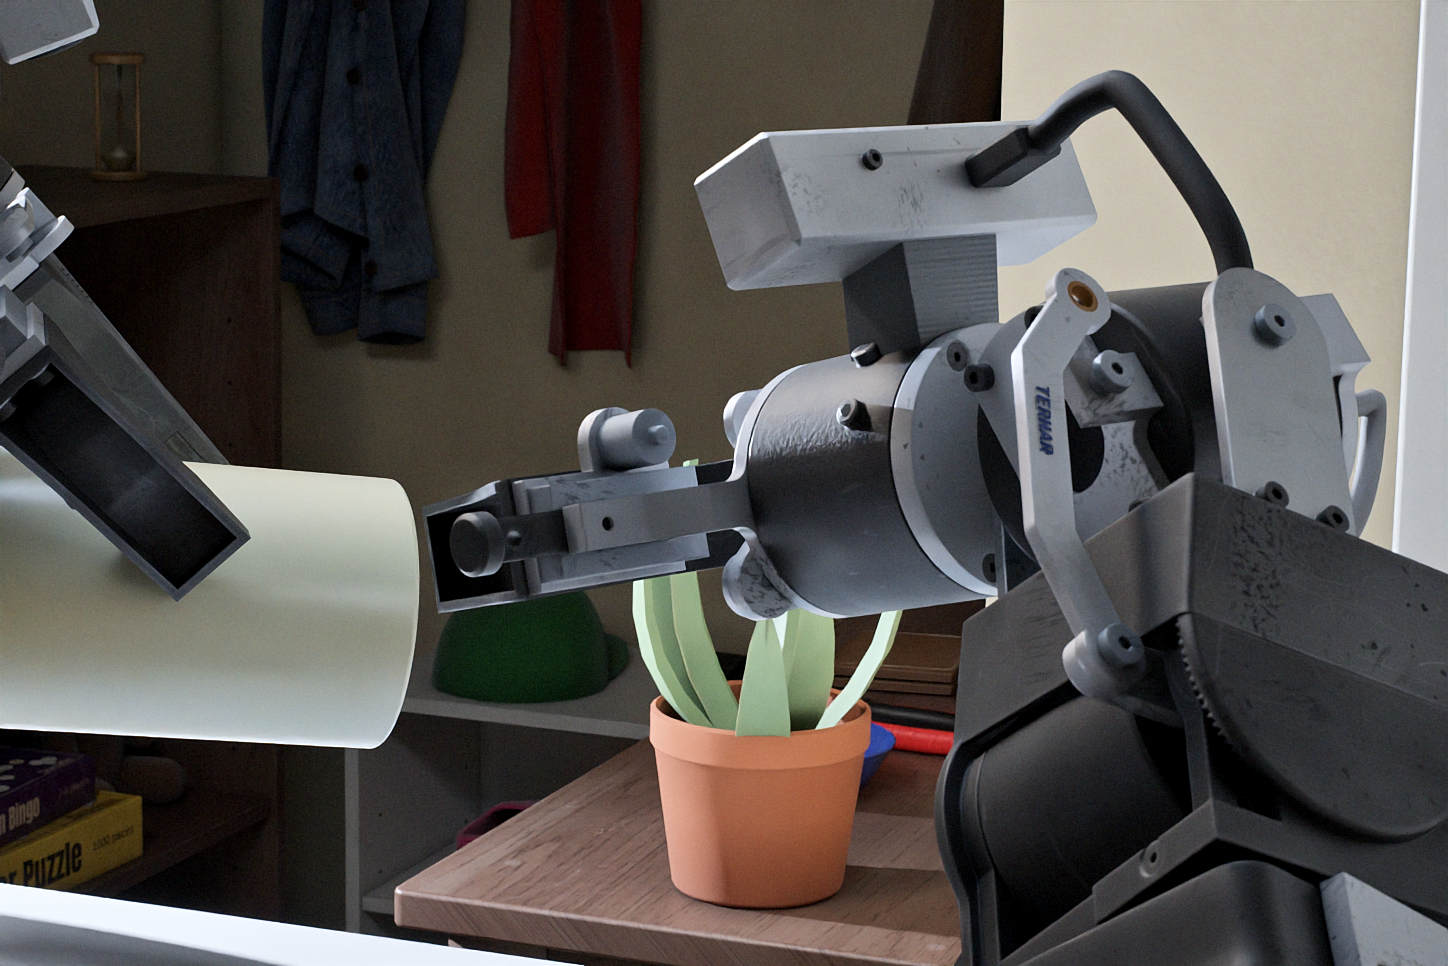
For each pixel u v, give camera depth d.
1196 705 0.545
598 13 3.524
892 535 0.655
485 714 3.364
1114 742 0.560
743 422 0.691
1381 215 1.471
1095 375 0.590
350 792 3.438
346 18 3.505
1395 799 0.547
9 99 3.346
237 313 3.264
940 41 3.284
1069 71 1.514
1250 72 1.483
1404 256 1.470
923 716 2.094
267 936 1.646
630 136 3.485
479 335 3.678
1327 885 0.529
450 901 1.743
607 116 3.553
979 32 3.204
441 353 3.699
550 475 0.686
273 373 3.260
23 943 0.332
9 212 0.819
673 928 1.698
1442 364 1.459
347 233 3.617
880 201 0.657
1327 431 0.601
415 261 3.563
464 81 3.635
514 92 3.484
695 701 1.775
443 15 3.603
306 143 3.532
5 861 2.920
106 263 3.311
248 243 3.247
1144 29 1.498
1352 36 1.463
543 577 0.675
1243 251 0.622
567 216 3.587
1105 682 0.549
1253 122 1.486
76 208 2.898
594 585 0.690
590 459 0.688
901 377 0.656
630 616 3.664
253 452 3.282
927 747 2.044
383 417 3.739
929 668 2.203
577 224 3.599
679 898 1.747
